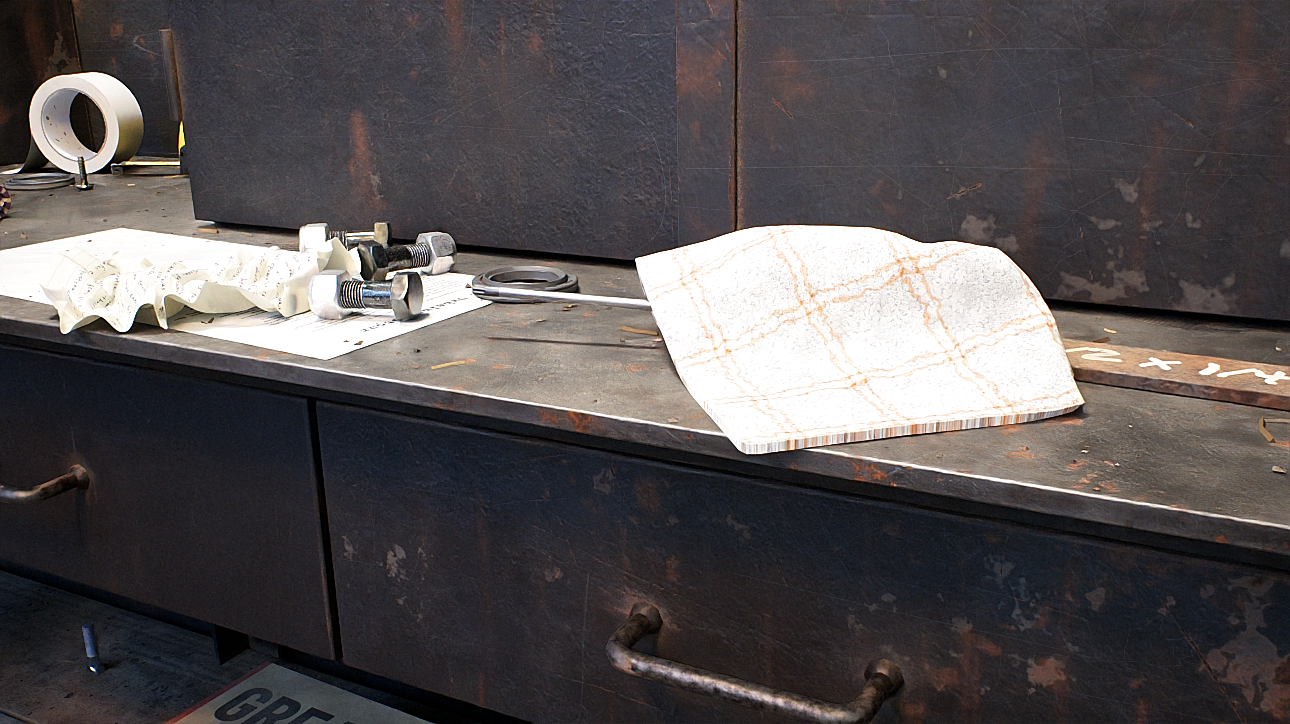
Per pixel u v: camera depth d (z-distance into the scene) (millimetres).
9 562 1583
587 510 530
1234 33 501
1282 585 398
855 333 465
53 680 1286
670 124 637
